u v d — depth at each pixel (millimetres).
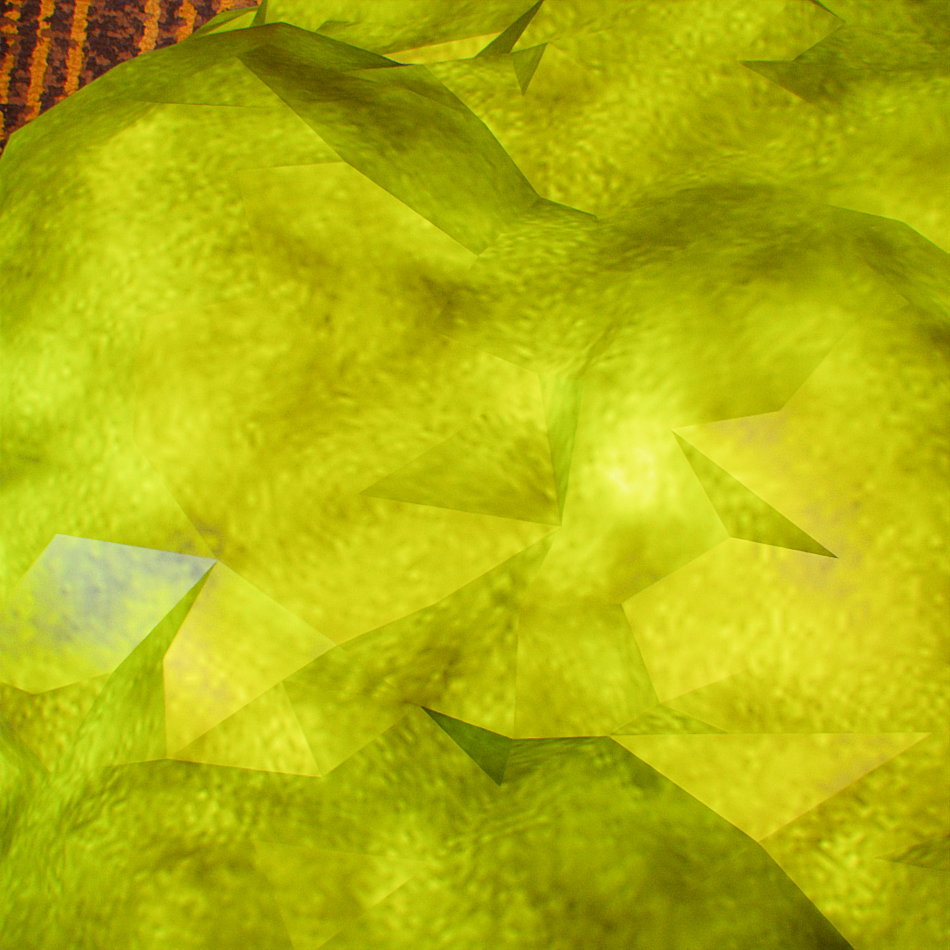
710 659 86
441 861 85
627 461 88
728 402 86
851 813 86
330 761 88
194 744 88
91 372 93
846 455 85
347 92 102
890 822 86
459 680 91
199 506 89
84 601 92
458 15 118
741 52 103
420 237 96
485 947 81
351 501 89
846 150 98
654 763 88
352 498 89
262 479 90
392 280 94
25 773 94
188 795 86
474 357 93
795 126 100
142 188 96
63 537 91
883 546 85
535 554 89
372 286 94
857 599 85
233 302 92
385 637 88
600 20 108
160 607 91
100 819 87
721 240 94
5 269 98
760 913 83
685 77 103
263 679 89
